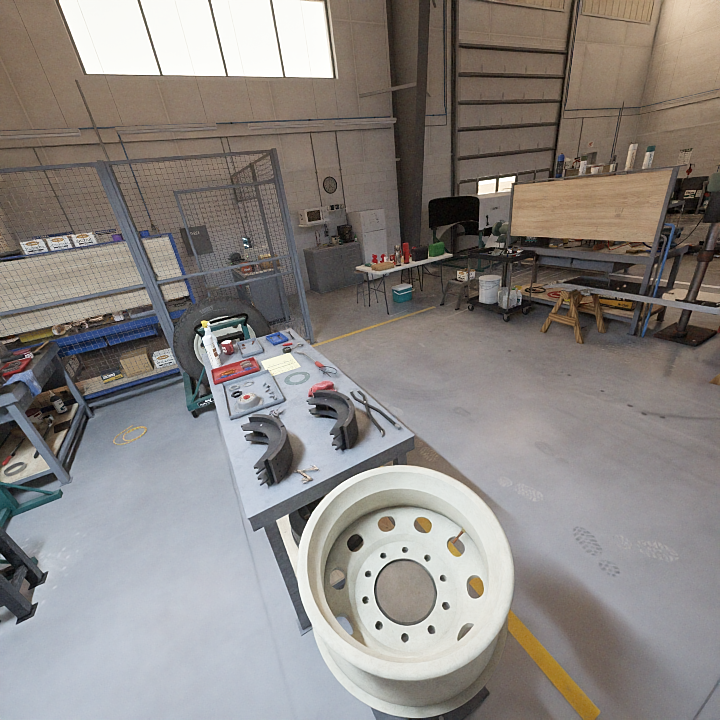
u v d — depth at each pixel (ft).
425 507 4.465
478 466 7.923
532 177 32.052
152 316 12.295
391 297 20.922
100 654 5.393
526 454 8.075
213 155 11.478
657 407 8.993
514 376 11.197
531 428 8.860
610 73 32.487
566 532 6.249
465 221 28.967
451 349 13.534
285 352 8.083
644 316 12.212
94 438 10.941
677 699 4.184
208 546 6.899
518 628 5.029
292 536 6.012
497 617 2.762
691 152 33.984
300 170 22.063
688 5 31.177
